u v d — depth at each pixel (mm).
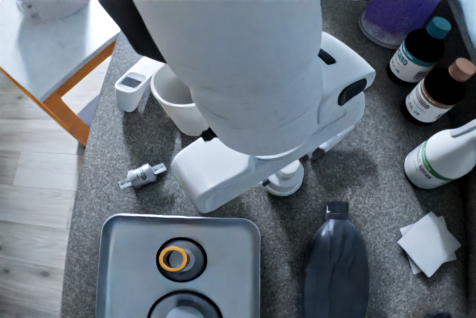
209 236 436
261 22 127
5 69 614
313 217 451
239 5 118
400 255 432
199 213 450
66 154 1435
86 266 418
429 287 414
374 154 487
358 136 498
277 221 449
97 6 678
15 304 1175
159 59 206
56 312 1177
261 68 151
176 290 409
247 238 436
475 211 424
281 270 424
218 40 132
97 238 433
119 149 482
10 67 616
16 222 1310
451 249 428
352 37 572
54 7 638
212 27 126
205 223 438
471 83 446
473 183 436
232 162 283
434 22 406
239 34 130
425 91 439
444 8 504
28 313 1165
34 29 655
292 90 185
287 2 125
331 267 411
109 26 654
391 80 539
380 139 497
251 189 464
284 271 424
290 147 243
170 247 363
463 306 402
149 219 432
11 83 1578
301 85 188
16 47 636
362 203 459
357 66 242
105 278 404
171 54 152
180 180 298
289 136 225
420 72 484
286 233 443
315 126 244
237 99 177
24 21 666
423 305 405
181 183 298
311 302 395
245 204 456
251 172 283
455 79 395
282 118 201
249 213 452
